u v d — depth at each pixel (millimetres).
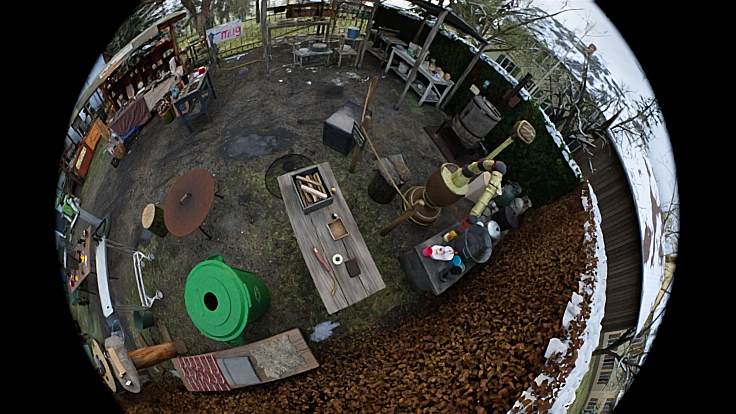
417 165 2594
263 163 2017
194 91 1310
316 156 2230
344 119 2021
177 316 1074
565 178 1715
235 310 850
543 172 2087
